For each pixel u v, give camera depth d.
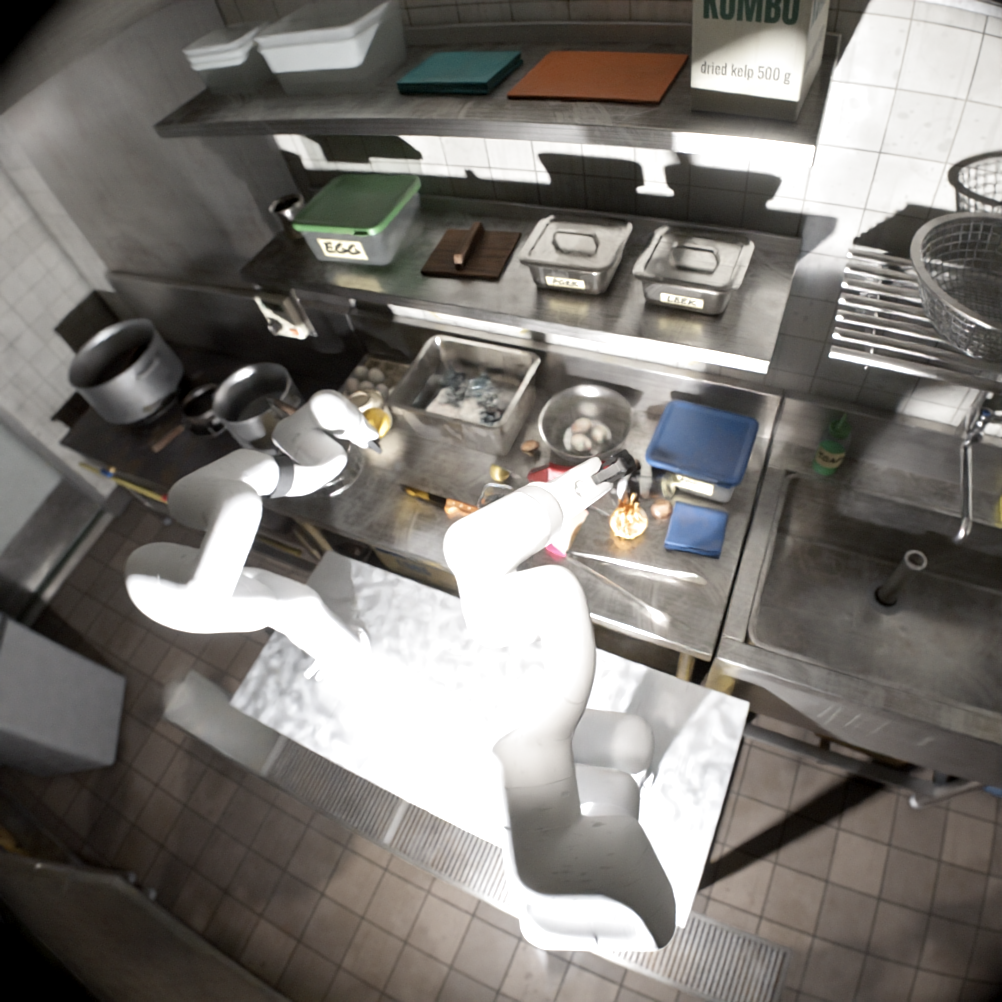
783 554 1.538
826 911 1.498
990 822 1.541
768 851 1.608
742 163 0.961
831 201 0.950
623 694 1.215
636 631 1.216
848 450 1.355
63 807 1.916
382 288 1.147
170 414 2.063
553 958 1.532
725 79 0.654
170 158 1.470
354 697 1.287
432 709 1.251
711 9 0.598
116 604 2.382
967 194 0.843
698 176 1.011
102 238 1.925
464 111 0.786
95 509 2.665
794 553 1.535
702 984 1.446
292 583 1.122
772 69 0.621
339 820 1.809
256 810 1.854
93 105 1.397
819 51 0.709
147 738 2.035
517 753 0.572
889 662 1.346
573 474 0.715
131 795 1.921
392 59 0.961
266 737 1.989
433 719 1.238
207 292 1.887
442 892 1.662
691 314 0.988
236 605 0.947
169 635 2.266
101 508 2.703
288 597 1.089
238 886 1.725
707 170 0.996
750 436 1.315
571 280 1.027
